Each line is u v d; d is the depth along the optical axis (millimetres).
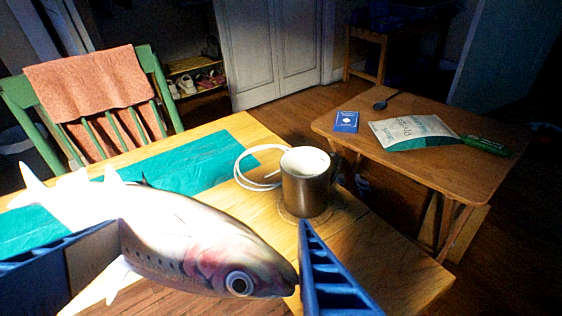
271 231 477
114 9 2147
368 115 895
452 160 707
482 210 1014
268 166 607
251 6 1950
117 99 872
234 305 385
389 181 1619
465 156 716
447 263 1217
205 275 136
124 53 831
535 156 1707
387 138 742
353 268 417
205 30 2579
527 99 2222
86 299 405
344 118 852
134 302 397
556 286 1116
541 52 1970
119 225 160
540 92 2293
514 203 1444
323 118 897
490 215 1396
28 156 1695
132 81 881
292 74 2433
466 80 1754
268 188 549
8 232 508
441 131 734
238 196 544
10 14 1327
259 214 507
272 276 129
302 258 117
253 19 2003
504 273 1169
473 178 655
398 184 1597
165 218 146
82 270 128
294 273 132
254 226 487
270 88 2369
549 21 1812
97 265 138
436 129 738
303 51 2371
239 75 2159
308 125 2124
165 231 142
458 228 894
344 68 2588
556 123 1953
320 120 889
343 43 2529
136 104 946
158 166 629
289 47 2278
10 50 1386
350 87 2571
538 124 1801
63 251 118
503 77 1926
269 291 130
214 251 136
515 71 1964
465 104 1896
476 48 1629
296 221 482
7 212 547
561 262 1190
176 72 2131
